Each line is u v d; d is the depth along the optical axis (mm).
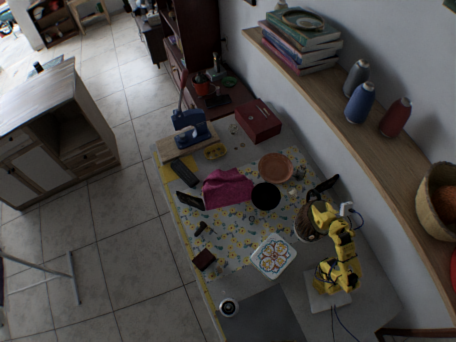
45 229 1861
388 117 509
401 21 424
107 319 1502
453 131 415
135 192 1993
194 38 1485
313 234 834
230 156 1147
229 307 656
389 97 572
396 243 738
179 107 988
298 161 1112
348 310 786
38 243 1797
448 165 419
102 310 1533
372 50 554
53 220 1901
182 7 1271
